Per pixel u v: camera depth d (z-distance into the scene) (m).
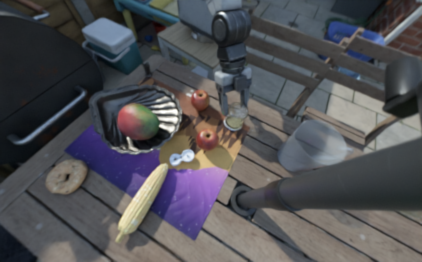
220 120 0.558
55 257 0.358
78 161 0.441
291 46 1.970
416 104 0.112
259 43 0.763
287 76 0.800
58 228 0.384
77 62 0.511
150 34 1.899
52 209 0.402
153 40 1.850
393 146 0.096
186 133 0.525
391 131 1.458
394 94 0.122
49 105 0.499
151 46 1.798
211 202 0.432
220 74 0.417
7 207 0.397
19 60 0.394
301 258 0.387
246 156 0.502
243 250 0.387
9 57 0.377
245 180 0.467
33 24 0.386
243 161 0.494
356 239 0.414
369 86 0.763
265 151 0.514
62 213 0.399
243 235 0.402
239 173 0.475
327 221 0.430
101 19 1.415
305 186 0.160
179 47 0.866
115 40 1.293
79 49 0.499
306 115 0.926
